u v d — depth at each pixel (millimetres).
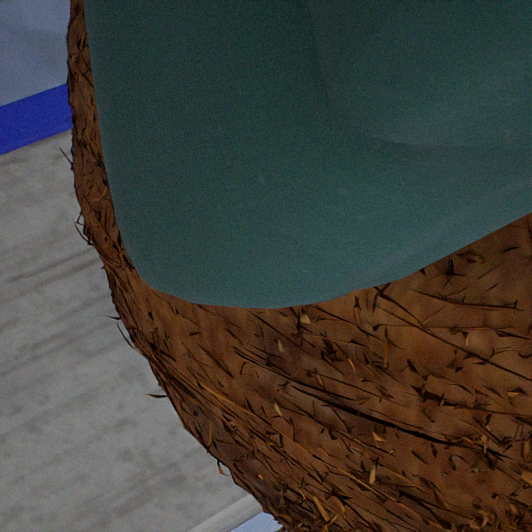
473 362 65
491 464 67
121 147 57
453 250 51
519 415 64
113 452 226
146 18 53
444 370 66
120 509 222
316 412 76
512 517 67
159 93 52
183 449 231
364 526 82
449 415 68
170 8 51
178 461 230
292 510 89
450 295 64
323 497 83
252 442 87
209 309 81
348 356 71
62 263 241
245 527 983
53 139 253
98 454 225
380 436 73
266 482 90
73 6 101
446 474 70
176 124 51
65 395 228
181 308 85
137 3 54
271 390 79
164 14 51
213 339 83
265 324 76
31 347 230
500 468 67
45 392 227
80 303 238
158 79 52
